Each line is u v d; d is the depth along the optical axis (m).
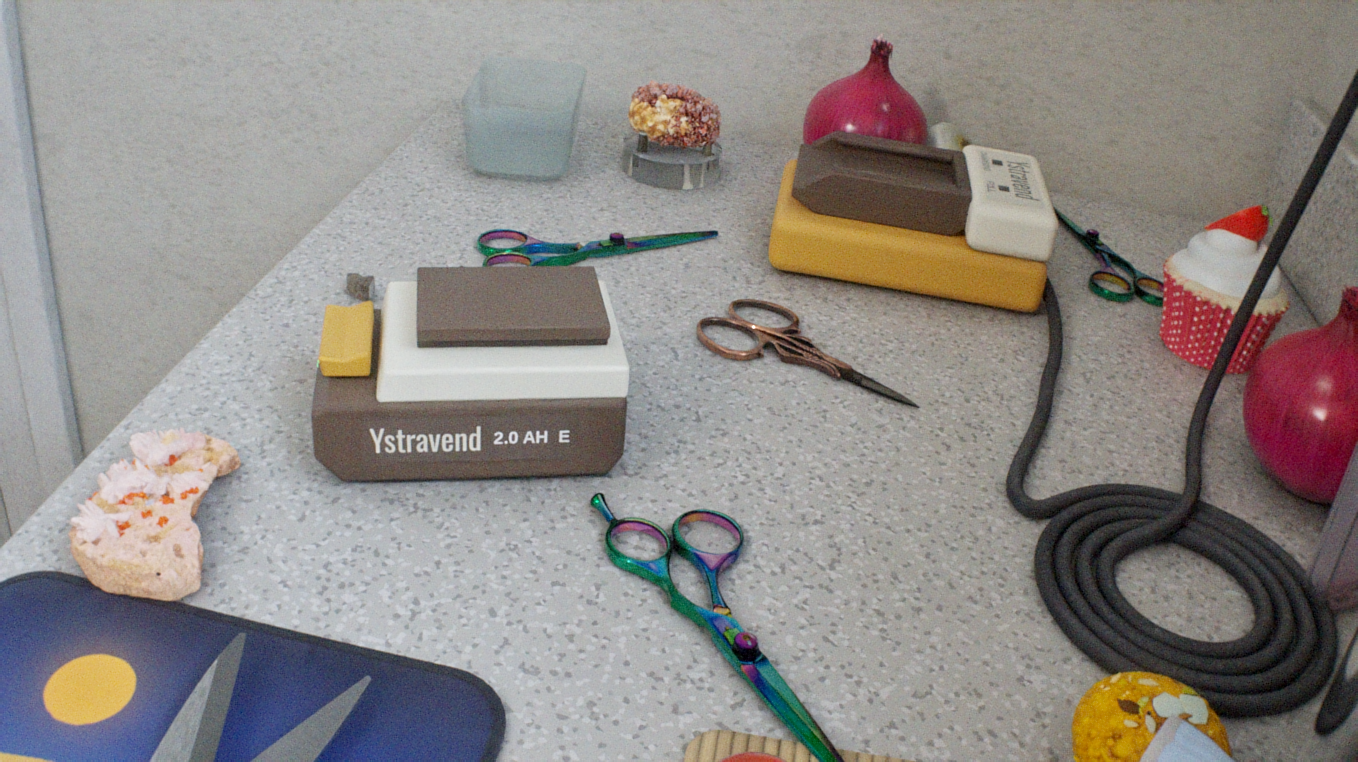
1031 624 0.412
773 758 0.285
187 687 0.348
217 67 0.868
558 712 0.359
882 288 0.630
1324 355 0.467
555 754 0.345
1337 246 0.633
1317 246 0.661
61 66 0.890
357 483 0.446
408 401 0.432
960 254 0.607
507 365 0.435
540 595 0.403
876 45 0.710
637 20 0.800
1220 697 0.375
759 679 0.371
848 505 0.463
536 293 0.461
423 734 0.343
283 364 0.512
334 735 0.331
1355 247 0.609
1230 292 0.566
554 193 0.698
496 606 0.397
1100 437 0.523
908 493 0.473
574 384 0.441
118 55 0.877
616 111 0.833
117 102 0.896
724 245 0.657
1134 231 0.741
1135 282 0.659
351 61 0.849
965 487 0.480
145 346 0.998
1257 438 0.486
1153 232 0.743
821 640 0.397
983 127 0.791
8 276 0.968
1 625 0.358
